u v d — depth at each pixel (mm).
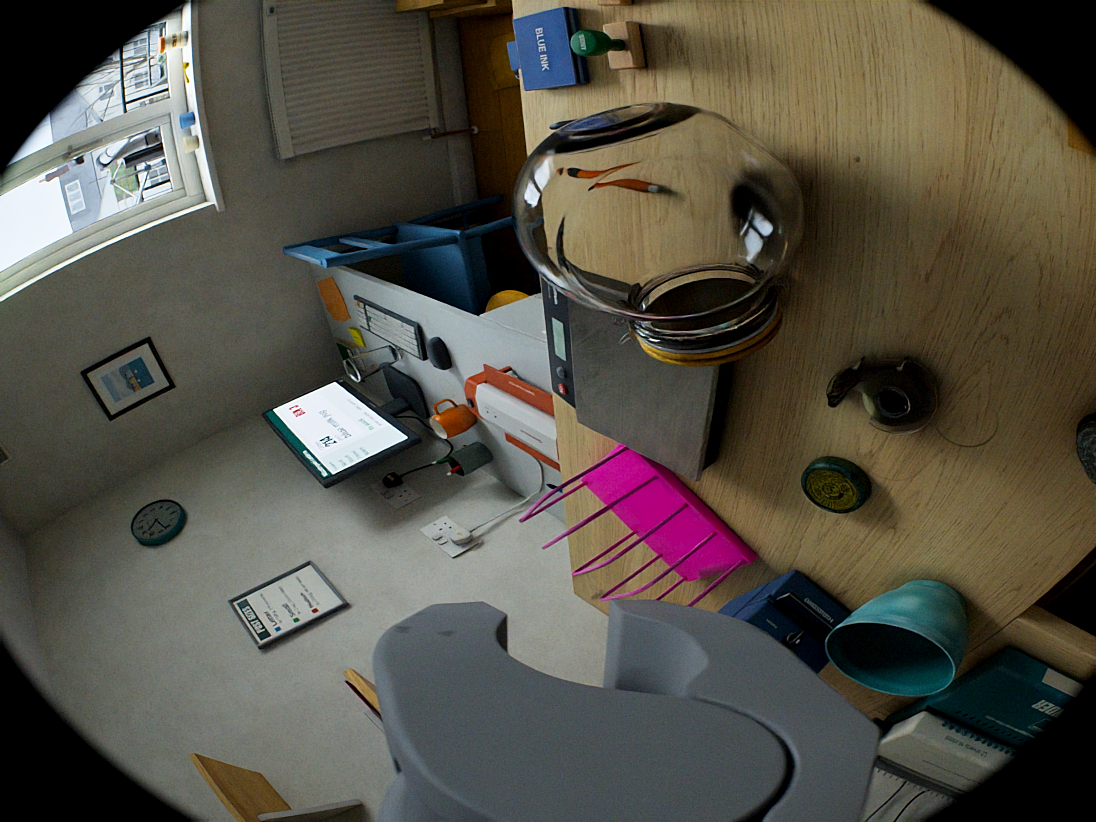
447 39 1542
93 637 1023
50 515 1416
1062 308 259
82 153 1056
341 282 1640
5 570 1027
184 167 1379
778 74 310
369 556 1364
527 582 1282
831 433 490
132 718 819
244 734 860
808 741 55
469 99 1766
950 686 471
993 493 376
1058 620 367
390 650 91
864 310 396
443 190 2001
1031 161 215
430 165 1894
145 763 702
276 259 1707
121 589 1201
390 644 95
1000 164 236
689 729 63
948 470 406
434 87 1612
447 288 1778
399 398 1747
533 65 439
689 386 530
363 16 1233
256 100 1287
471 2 1099
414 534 1430
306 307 1894
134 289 1381
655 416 593
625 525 877
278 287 1771
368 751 867
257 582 1274
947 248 310
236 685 983
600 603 1162
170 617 1139
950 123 244
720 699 72
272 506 1529
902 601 434
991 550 397
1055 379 288
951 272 319
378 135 1615
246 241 1589
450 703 71
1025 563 367
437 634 104
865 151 310
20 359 1148
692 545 738
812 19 251
